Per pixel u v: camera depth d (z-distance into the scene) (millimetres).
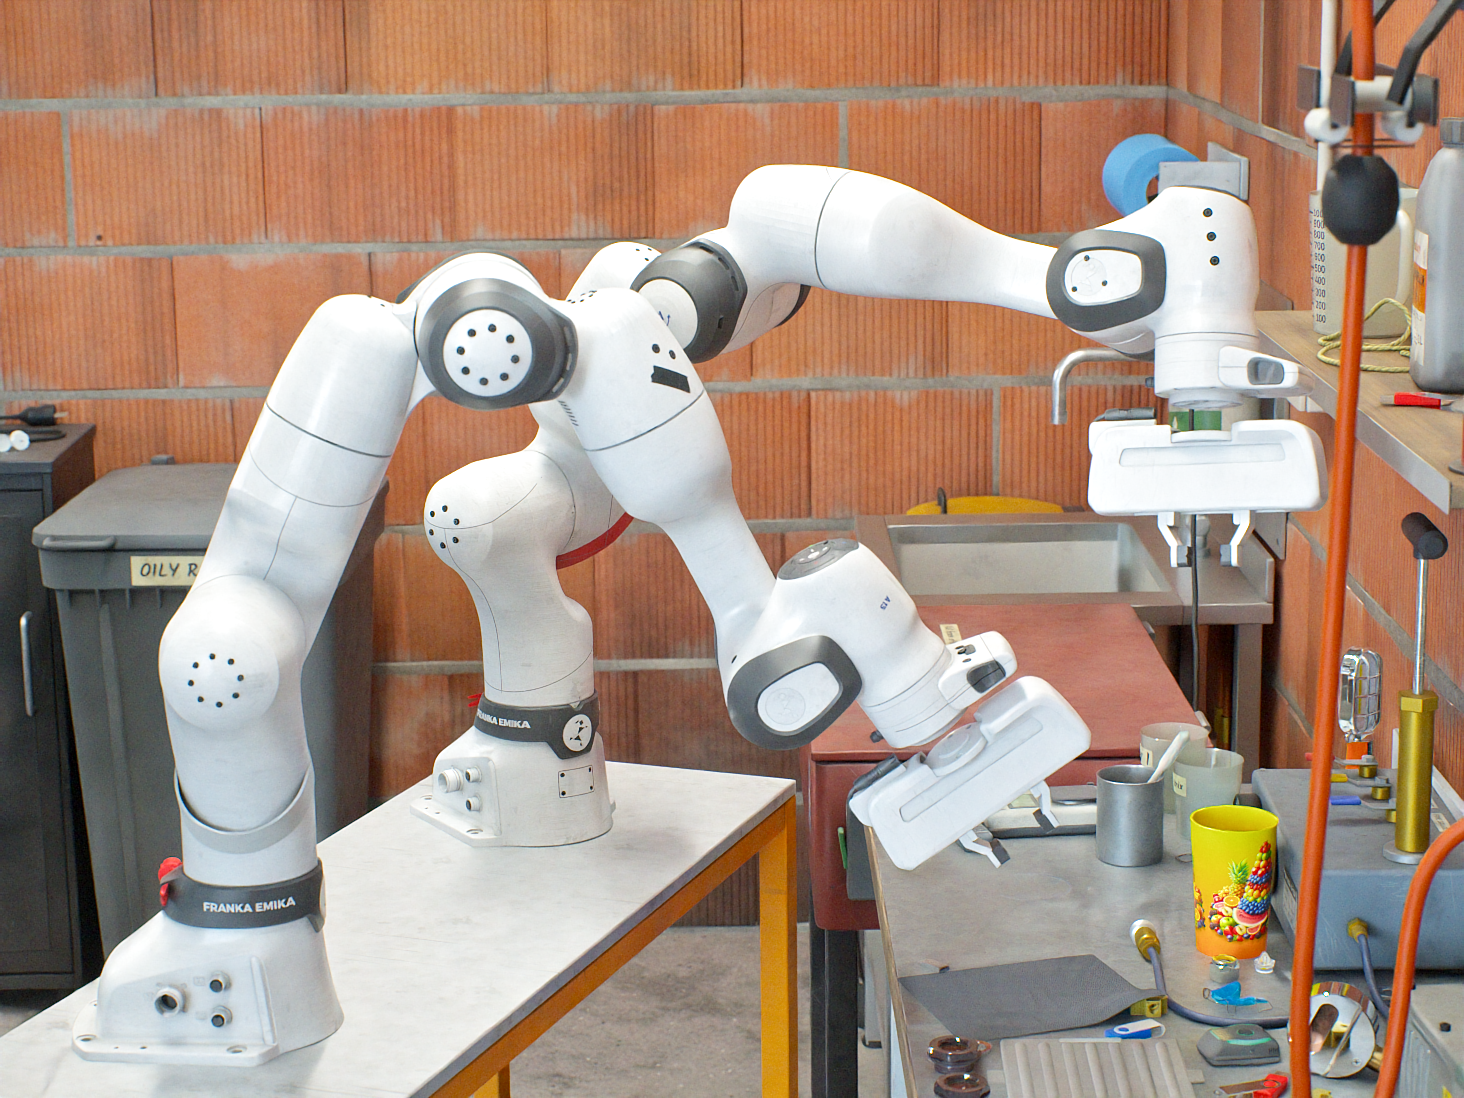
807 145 5083
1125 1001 2590
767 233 2667
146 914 4733
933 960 2722
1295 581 3993
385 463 2384
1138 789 2972
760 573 2545
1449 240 2608
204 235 5106
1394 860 2671
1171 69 5016
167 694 2324
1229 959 2682
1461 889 2652
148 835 4697
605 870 2882
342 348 2333
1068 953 2749
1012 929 2815
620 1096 4661
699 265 2673
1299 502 2468
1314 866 1882
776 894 3171
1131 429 2532
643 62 5051
